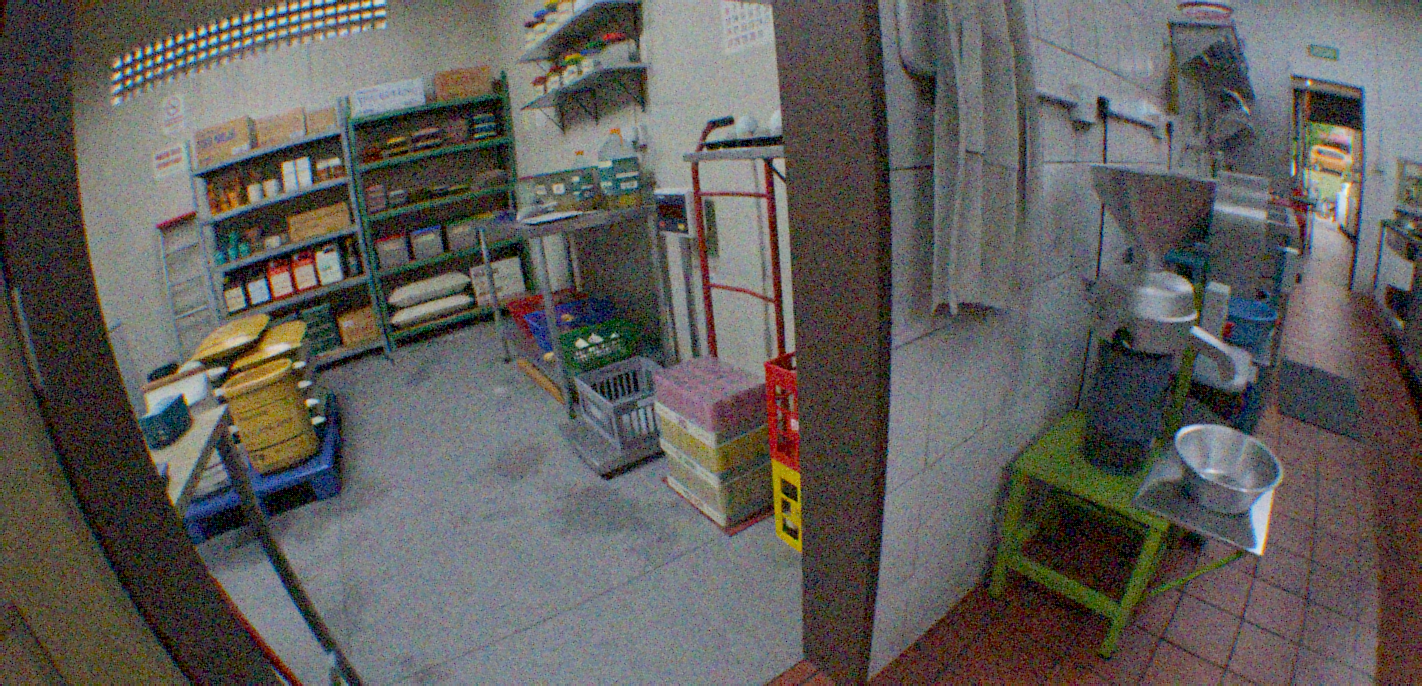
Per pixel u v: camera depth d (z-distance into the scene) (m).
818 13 0.644
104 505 0.263
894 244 0.738
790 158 0.778
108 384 0.316
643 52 2.082
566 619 1.319
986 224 0.797
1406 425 1.314
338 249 3.410
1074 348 1.297
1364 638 0.664
